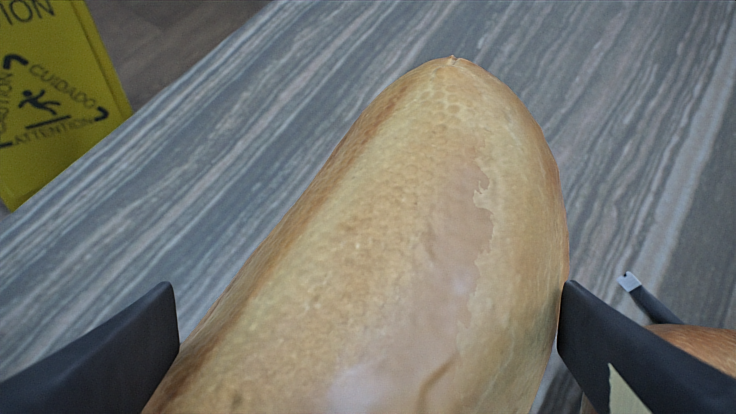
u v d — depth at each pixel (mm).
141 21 1342
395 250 112
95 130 944
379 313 106
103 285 248
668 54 395
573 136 340
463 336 105
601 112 354
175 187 280
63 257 252
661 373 82
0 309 237
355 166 133
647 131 351
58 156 944
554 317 123
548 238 119
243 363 105
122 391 96
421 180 120
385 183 123
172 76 1268
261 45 340
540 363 119
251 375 103
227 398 102
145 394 106
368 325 105
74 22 791
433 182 120
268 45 340
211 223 272
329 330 105
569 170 325
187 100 309
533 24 390
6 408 72
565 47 382
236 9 1413
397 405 99
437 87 138
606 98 362
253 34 343
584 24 398
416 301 107
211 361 111
